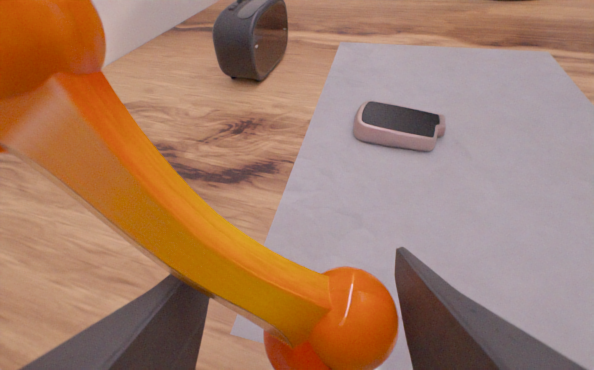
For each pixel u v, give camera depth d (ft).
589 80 1.052
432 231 0.636
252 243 0.274
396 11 1.699
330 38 1.453
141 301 0.233
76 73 0.205
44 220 0.712
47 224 0.702
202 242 0.233
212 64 1.303
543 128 0.869
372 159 0.809
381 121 0.839
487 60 1.200
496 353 0.179
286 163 0.816
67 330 0.527
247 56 1.027
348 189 0.734
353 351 0.279
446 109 0.964
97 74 0.223
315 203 0.707
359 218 0.670
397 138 0.809
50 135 0.202
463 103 0.984
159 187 0.225
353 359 0.281
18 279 0.603
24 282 0.598
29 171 0.844
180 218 0.226
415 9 1.708
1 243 0.670
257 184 0.763
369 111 0.873
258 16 1.006
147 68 1.306
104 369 0.171
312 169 0.792
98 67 0.224
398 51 1.304
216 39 1.025
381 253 0.605
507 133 0.861
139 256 0.628
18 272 0.615
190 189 0.252
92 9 0.209
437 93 1.037
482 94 1.018
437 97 1.018
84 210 0.728
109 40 1.338
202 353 0.491
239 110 1.022
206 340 0.504
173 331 0.248
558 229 0.625
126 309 0.224
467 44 1.324
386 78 1.133
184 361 0.269
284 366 0.311
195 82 1.188
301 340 0.302
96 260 0.626
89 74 0.216
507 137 0.848
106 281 0.591
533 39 1.328
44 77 0.190
